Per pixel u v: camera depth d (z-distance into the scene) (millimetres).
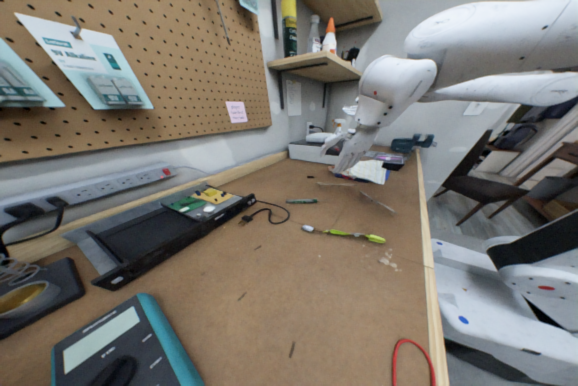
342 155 396
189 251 321
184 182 509
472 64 216
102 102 284
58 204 278
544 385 591
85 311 227
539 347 493
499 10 184
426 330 198
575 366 472
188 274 275
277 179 642
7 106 234
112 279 238
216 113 489
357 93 1024
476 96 503
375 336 194
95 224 354
